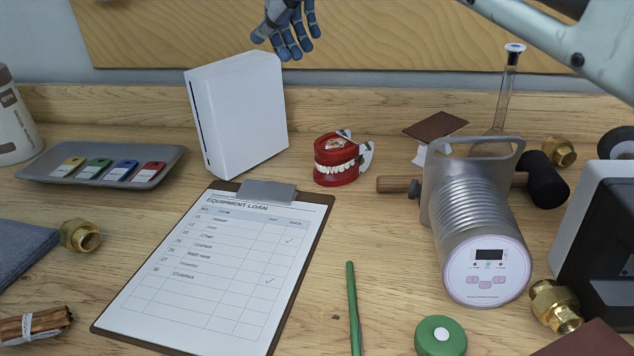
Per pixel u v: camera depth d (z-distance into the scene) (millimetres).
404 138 794
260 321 451
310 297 483
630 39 133
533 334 424
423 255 531
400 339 430
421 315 453
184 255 545
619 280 401
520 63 707
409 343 425
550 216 580
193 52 802
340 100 779
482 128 762
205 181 702
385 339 431
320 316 460
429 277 499
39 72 911
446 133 670
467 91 729
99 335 450
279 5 399
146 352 430
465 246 426
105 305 485
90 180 669
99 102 879
